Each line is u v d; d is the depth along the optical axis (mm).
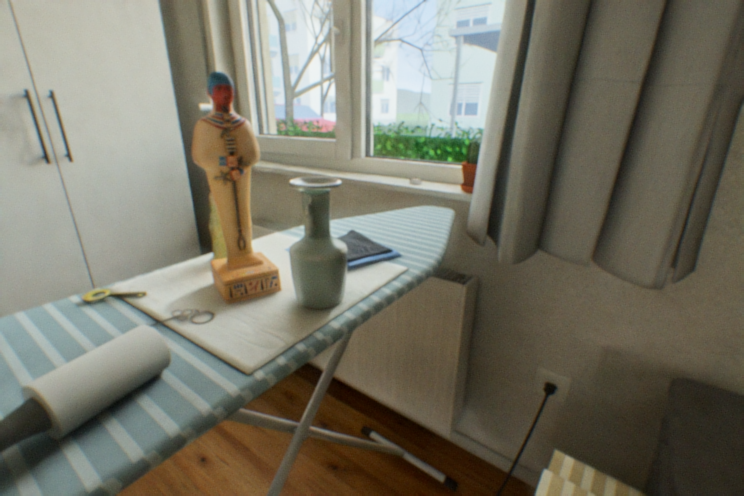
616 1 650
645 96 692
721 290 778
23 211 1252
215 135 475
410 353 1203
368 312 515
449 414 1173
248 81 1592
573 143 756
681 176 638
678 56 616
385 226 877
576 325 978
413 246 747
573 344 997
